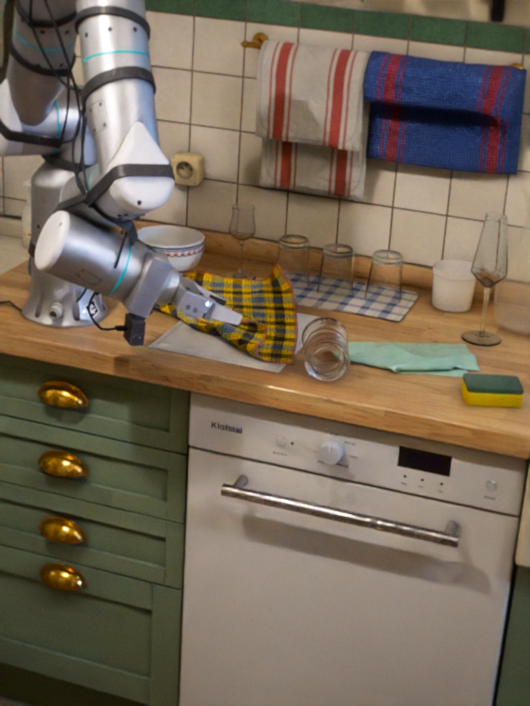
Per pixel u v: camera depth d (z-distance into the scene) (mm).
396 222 2731
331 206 2767
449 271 2683
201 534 2442
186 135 2822
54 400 2433
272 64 2610
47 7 2029
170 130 2831
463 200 2667
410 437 2227
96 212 2037
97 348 2365
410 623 2356
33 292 2464
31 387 2483
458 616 2318
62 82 2143
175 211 2892
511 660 2326
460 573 2288
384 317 2575
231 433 2342
